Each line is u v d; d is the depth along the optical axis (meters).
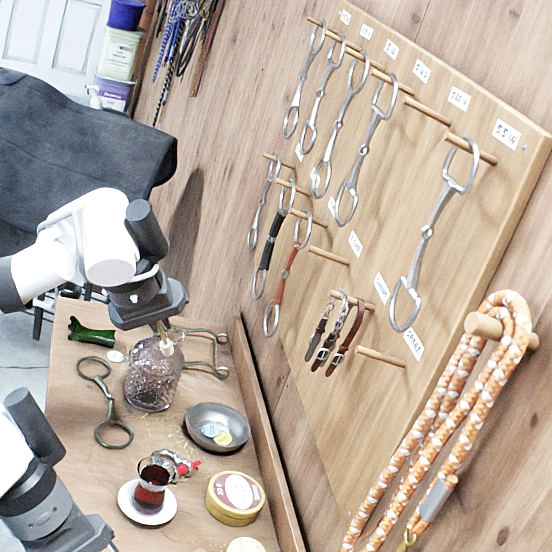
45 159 2.330
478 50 0.939
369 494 0.865
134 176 2.363
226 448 1.368
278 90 1.821
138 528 1.164
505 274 0.810
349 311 1.092
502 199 0.806
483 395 0.718
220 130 2.388
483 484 0.776
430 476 0.880
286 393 1.402
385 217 1.085
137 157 2.378
